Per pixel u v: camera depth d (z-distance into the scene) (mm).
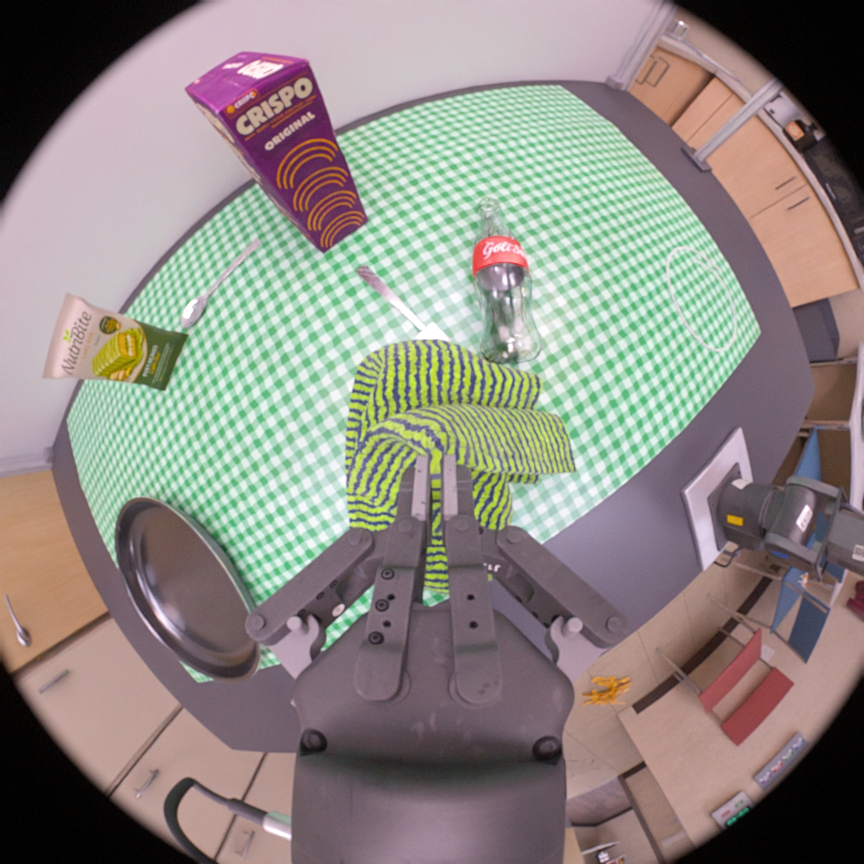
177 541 289
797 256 399
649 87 316
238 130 90
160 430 286
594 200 276
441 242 279
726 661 844
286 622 80
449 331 283
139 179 139
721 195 272
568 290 282
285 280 280
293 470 288
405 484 136
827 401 707
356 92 218
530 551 100
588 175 275
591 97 265
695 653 1086
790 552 138
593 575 295
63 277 134
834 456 708
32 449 220
